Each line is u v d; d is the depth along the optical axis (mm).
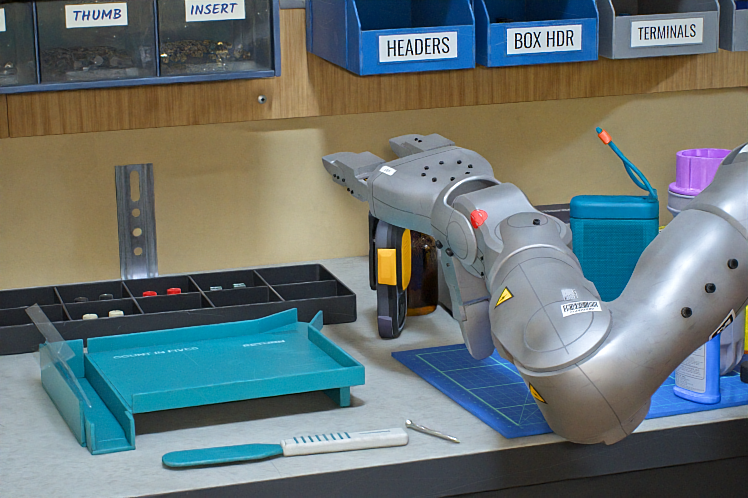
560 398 1047
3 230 1679
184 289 1623
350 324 1537
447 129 1792
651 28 1631
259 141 1736
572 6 1661
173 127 1708
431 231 1271
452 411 1300
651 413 1275
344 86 1738
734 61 1860
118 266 1719
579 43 1613
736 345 1355
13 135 1652
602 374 1034
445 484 1213
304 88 1727
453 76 1770
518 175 1826
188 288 1623
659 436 1256
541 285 1100
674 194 1332
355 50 1564
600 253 1451
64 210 1693
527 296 1096
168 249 1731
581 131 1837
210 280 1628
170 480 1174
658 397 1310
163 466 1200
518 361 1066
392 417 1290
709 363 1284
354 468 1191
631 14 1802
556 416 1062
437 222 1244
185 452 1208
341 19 1595
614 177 1859
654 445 1256
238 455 1200
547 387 1048
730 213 1075
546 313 1071
